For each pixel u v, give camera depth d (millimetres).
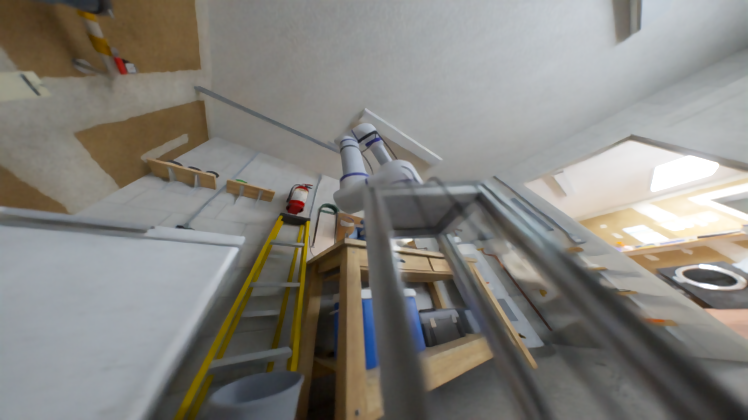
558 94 1477
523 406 288
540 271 240
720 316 1986
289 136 1670
